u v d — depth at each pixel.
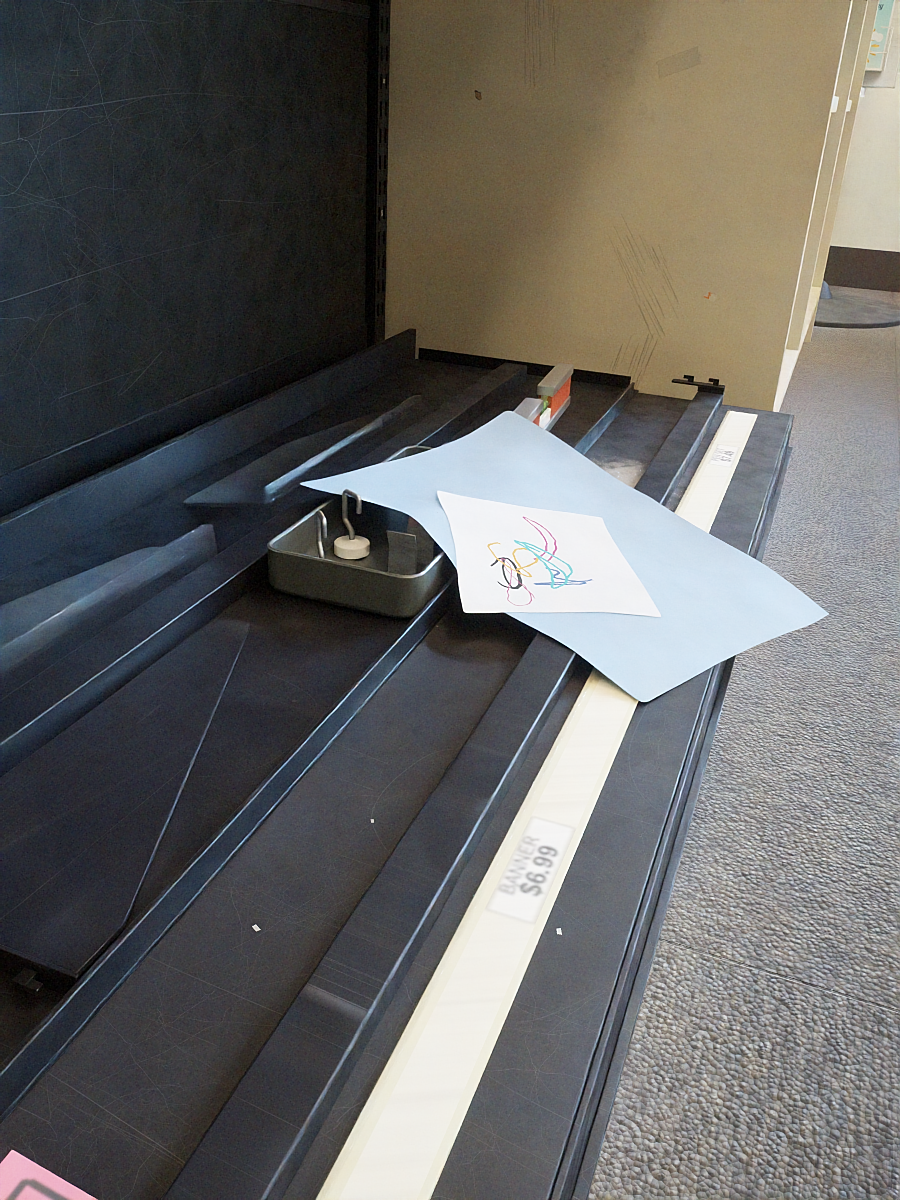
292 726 0.487
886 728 0.792
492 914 0.384
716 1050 0.516
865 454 1.414
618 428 0.957
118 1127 0.302
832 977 0.563
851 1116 0.486
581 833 0.428
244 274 0.894
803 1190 0.452
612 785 0.463
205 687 0.508
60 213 0.674
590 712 0.512
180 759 0.452
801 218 1.010
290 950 0.366
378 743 0.483
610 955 0.371
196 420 0.865
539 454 0.771
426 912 0.369
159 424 0.818
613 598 0.604
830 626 0.942
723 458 0.884
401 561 0.613
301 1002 0.330
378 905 0.371
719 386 1.036
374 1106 0.309
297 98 0.917
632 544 0.678
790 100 0.973
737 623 0.612
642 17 0.989
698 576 0.656
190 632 0.559
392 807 0.441
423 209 1.143
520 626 0.595
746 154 1.005
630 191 1.057
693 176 1.030
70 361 0.712
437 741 0.487
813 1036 0.527
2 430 0.665
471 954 0.365
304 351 1.018
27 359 0.673
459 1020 0.339
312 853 0.413
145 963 0.358
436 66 1.076
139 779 0.437
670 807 0.452
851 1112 0.488
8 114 0.618
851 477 1.324
